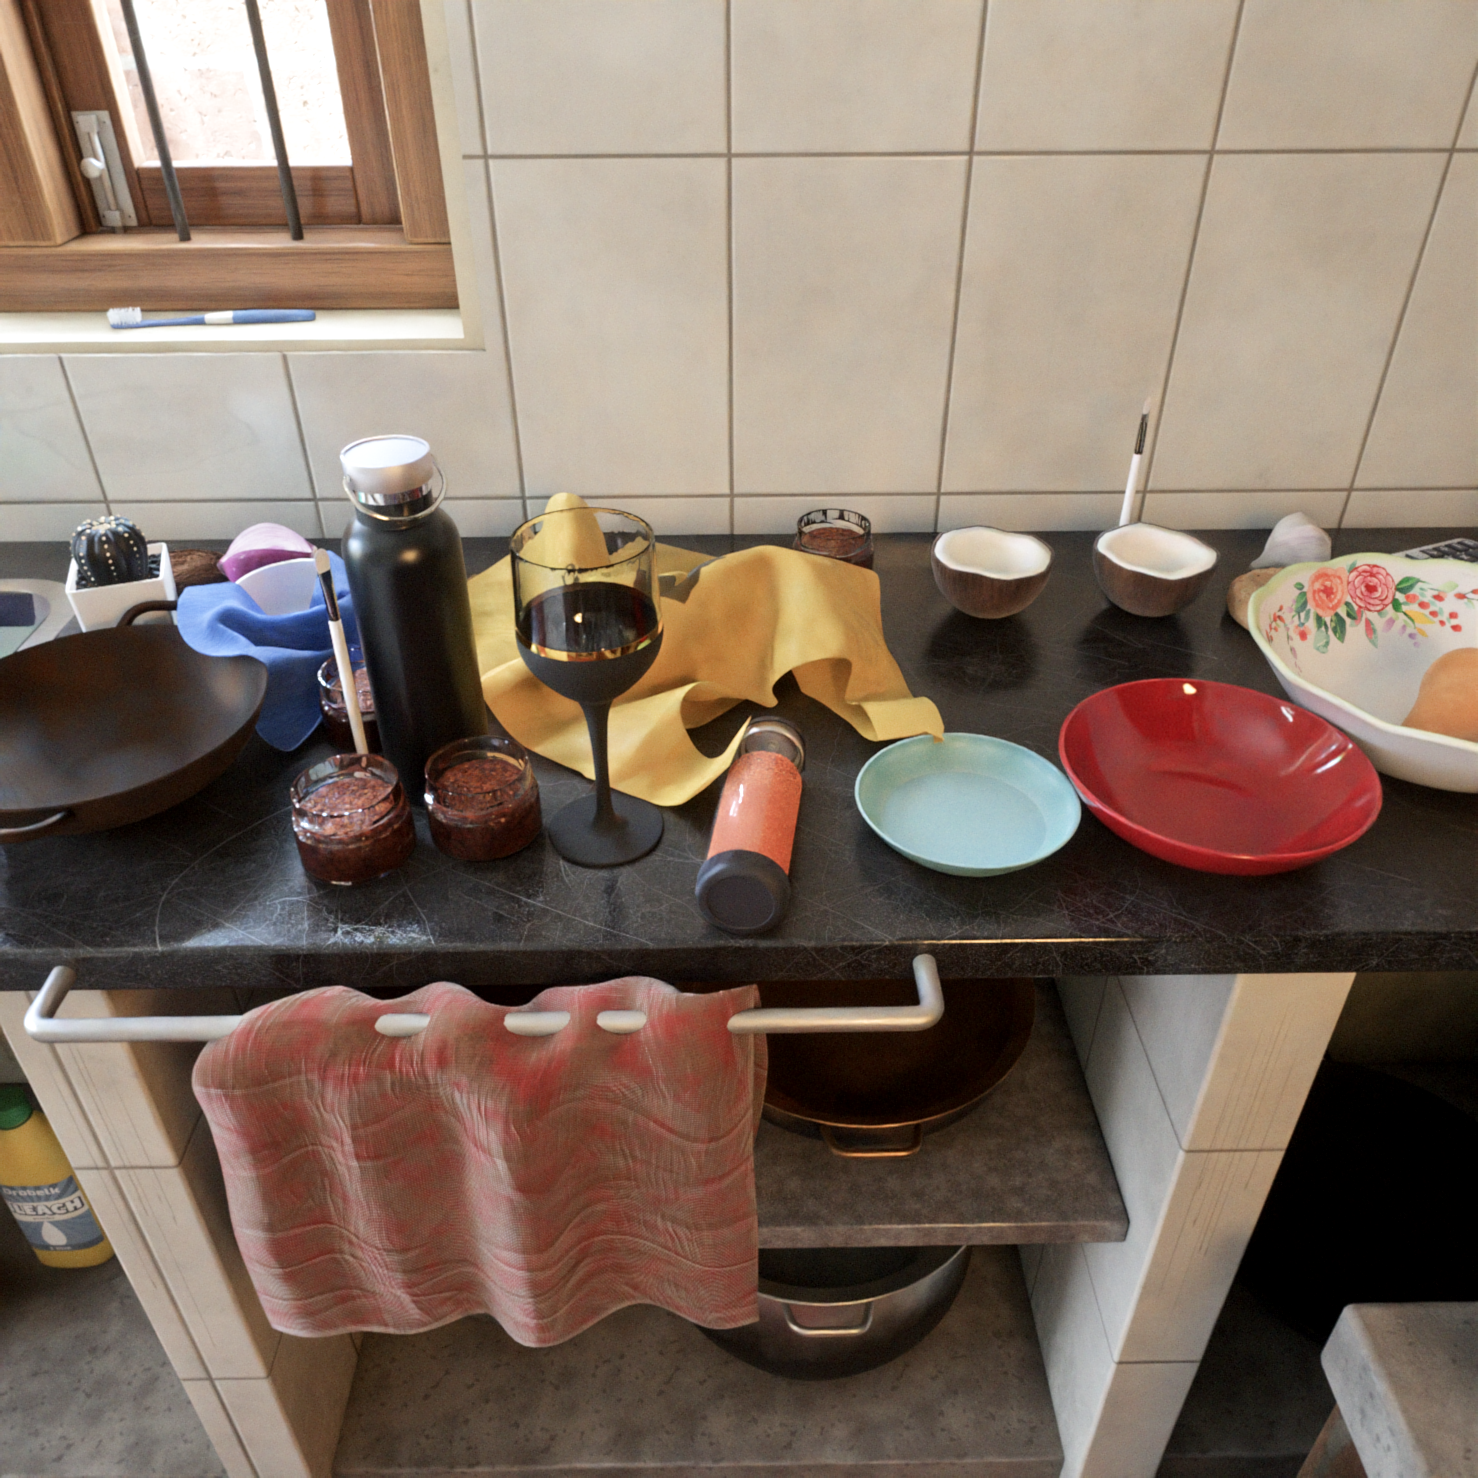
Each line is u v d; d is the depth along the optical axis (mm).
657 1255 810
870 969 745
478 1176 731
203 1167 950
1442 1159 1474
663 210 1029
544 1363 1331
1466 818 827
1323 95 987
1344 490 1183
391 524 733
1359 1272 1412
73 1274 1419
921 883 774
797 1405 1293
